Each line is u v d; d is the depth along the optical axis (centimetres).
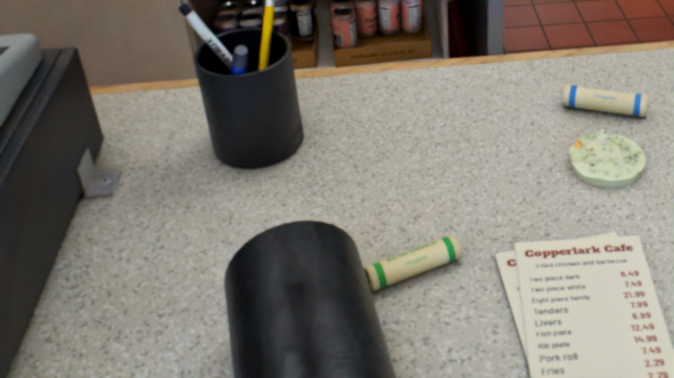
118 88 80.0
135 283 58.9
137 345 54.3
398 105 79.5
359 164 71.5
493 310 58.2
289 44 69.9
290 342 44.6
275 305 47.0
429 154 73.1
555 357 54.3
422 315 57.5
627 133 77.0
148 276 59.5
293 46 234.5
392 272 58.8
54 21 197.1
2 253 51.7
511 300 58.5
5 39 62.3
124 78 208.7
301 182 69.2
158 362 53.2
